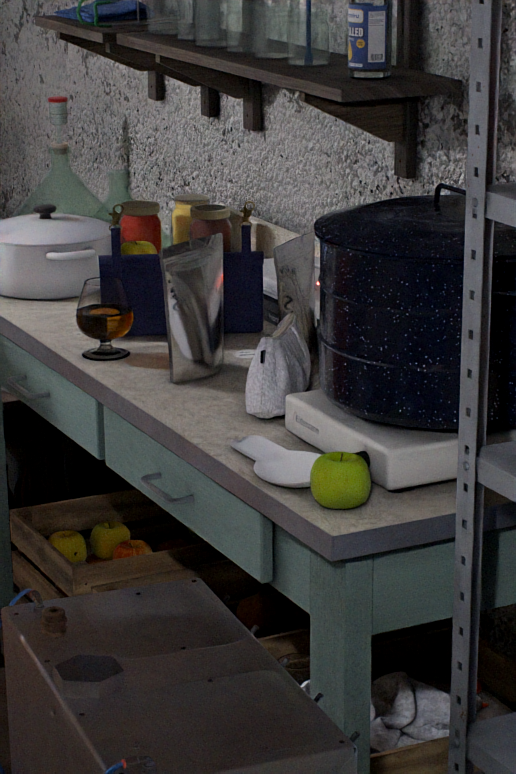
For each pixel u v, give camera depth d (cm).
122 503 361.6
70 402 298.9
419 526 227.3
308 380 276.7
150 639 200.6
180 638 200.8
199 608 208.4
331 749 176.9
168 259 275.9
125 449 280.5
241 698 187.1
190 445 255.6
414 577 232.0
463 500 216.3
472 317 208.0
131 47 345.3
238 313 307.2
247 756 175.7
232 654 197.0
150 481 273.5
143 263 302.8
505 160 283.5
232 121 366.5
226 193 374.7
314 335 285.1
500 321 229.0
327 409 247.7
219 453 251.0
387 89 281.3
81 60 432.3
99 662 193.2
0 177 499.2
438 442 234.7
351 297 234.2
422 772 263.6
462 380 212.1
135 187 416.1
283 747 177.2
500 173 285.4
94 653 197.5
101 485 439.1
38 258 326.9
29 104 469.0
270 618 324.4
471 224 205.0
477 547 221.3
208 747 177.3
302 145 341.9
